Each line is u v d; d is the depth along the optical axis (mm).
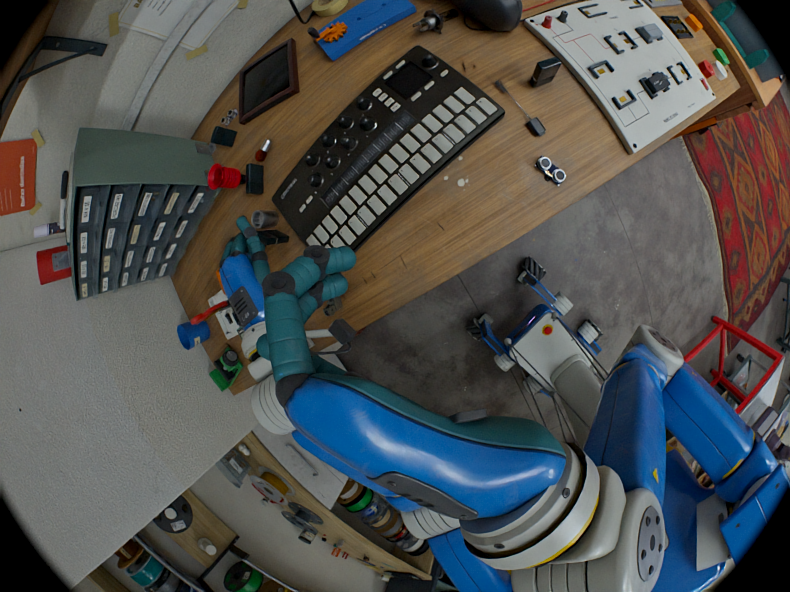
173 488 313
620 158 242
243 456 839
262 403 219
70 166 144
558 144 271
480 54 265
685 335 853
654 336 211
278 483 761
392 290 390
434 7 254
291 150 386
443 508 64
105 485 166
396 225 366
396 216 363
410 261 372
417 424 74
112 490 174
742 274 557
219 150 435
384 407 75
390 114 310
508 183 307
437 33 271
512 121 283
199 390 539
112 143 208
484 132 291
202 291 543
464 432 76
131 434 304
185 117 393
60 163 162
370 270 393
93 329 324
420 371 1421
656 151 739
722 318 695
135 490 226
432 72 278
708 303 749
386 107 309
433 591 750
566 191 284
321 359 133
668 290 874
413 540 1069
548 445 64
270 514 848
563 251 1058
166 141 330
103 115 197
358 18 277
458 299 1267
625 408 126
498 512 59
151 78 226
